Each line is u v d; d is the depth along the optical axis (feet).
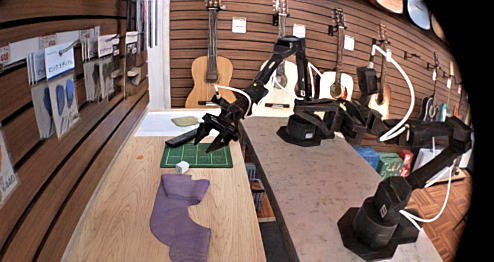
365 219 1.597
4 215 0.805
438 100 5.766
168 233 1.785
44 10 0.953
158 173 2.507
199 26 5.136
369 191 2.273
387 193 1.504
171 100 6.055
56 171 1.400
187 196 2.142
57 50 0.668
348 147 3.190
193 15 4.991
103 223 1.837
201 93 5.331
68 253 1.519
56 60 0.676
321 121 1.302
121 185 2.304
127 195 2.176
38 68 0.639
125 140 3.114
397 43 4.982
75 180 1.642
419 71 5.331
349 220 1.877
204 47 5.403
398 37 4.874
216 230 1.844
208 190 2.283
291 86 5.260
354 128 1.098
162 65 5.568
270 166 2.716
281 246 4.097
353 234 1.725
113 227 1.810
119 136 2.681
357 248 1.586
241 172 2.552
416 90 5.688
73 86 0.822
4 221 0.797
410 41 4.856
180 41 5.311
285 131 3.502
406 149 6.855
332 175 2.559
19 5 0.705
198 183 2.295
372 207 1.657
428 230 4.743
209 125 2.712
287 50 2.520
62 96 0.751
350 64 5.536
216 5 4.434
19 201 0.949
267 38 5.280
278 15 4.959
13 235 0.866
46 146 1.245
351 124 1.128
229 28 5.169
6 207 0.830
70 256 1.487
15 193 0.919
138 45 2.265
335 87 5.542
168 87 5.950
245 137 3.616
